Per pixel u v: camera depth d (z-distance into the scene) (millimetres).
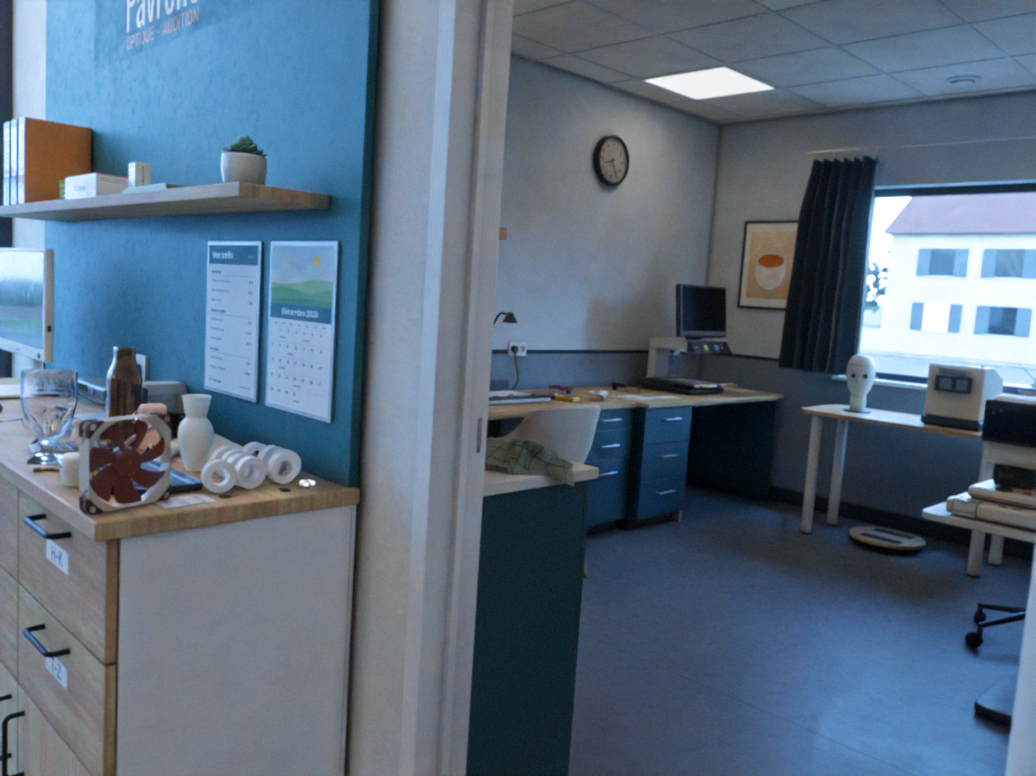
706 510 5503
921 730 2728
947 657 3338
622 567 4207
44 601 1489
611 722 2650
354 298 1525
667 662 3122
